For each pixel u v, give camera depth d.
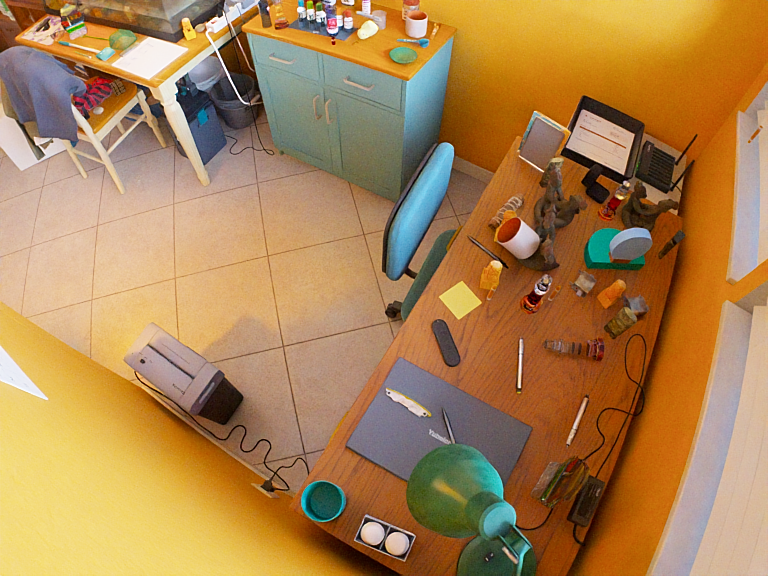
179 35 1.575
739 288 0.802
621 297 1.102
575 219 1.209
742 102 1.134
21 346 0.679
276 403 1.717
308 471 1.601
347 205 2.138
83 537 0.269
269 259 2.002
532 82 1.604
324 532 1.115
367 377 1.770
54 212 2.135
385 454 0.910
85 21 1.741
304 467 1.610
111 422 0.708
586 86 1.485
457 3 1.475
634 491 0.838
